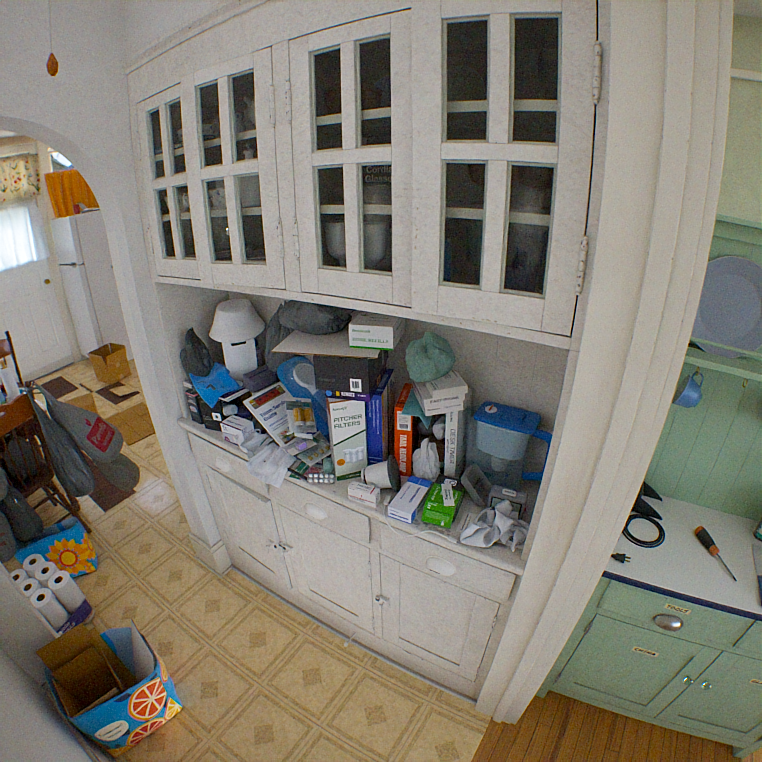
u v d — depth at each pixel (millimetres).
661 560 960
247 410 1449
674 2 352
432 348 1077
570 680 1216
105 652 1223
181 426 1538
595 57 467
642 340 578
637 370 600
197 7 762
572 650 1150
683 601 867
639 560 971
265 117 806
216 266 1049
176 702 1255
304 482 1225
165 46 851
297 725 1272
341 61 672
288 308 1173
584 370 660
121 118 1026
